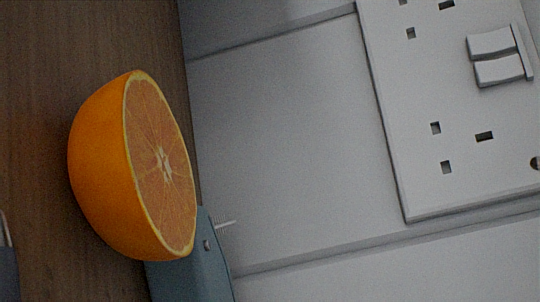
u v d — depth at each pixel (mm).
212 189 433
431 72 409
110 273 293
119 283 299
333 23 448
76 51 313
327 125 427
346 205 408
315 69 441
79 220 280
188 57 472
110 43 352
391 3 430
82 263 274
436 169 391
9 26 265
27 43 274
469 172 385
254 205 423
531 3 417
